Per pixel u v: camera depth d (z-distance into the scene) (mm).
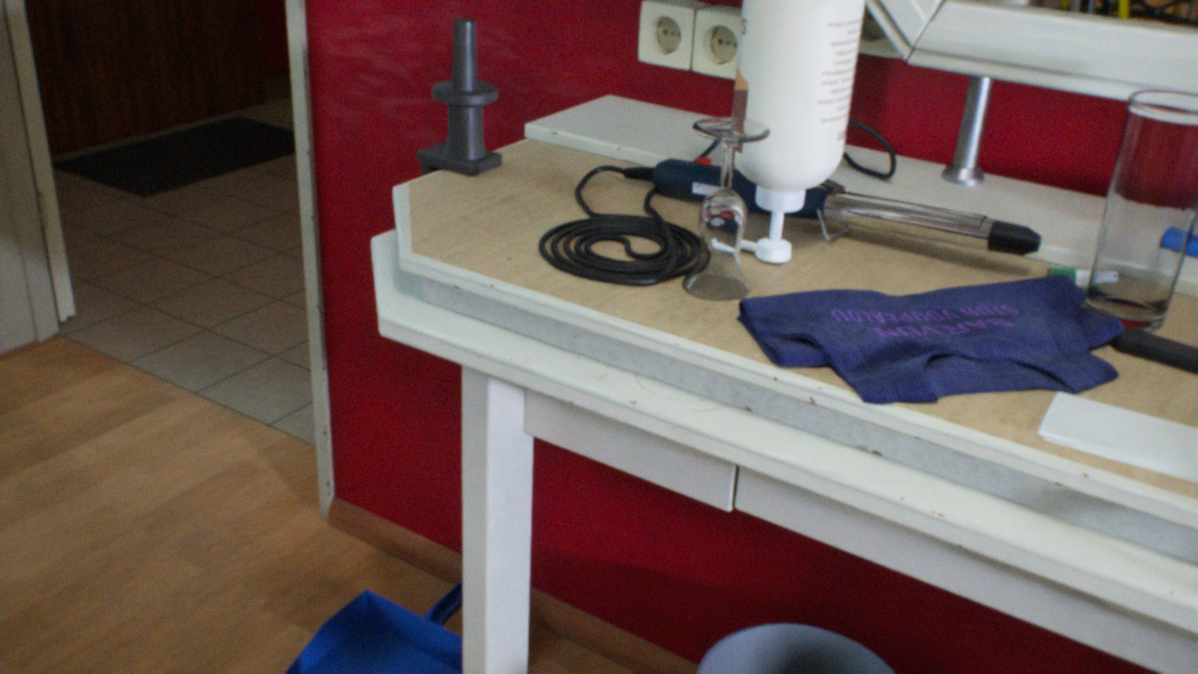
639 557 1604
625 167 1154
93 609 1730
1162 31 943
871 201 973
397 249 1062
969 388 766
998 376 784
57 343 2467
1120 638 803
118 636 1681
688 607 1586
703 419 813
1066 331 834
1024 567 704
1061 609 820
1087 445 707
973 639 1359
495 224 1000
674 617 1606
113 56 3583
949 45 1028
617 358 873
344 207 1687
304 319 2621
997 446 712
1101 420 733
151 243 2971
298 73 1635
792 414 805
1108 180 1109
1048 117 1119
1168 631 783
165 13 3683
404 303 960
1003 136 1148
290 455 2121
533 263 927
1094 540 705
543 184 1098
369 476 1865
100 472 2047
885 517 746
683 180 1054
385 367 1756
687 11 1239
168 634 1688
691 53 1257
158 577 1800
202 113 3911
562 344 898
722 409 826
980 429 724
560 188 1090
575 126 1223
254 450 2131
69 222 3071
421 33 1501
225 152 3632
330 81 1618
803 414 800
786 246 945
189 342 2497
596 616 1690
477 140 1115
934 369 771
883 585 1401
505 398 1009
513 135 1476
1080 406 748
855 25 852
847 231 1020
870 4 1059
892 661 1432
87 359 2411
